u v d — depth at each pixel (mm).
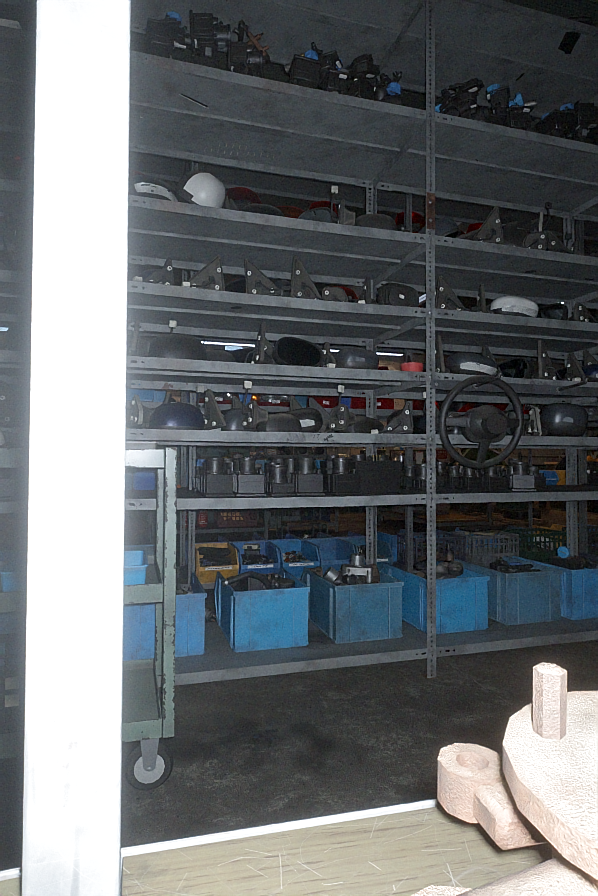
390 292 2305
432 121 2296
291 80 2225
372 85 2312
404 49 2706
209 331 2611
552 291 3035
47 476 214
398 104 2284
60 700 213
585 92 3017
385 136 2476
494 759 250
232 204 2470
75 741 214
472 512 7886
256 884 231
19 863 1203
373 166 2730
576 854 163
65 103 219
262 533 6652
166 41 2027
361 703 2001
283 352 2119
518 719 229
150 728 1423
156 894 223
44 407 214
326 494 2247
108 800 217
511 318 2386
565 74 2851
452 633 2425
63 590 214
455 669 2331
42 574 212
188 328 2584
